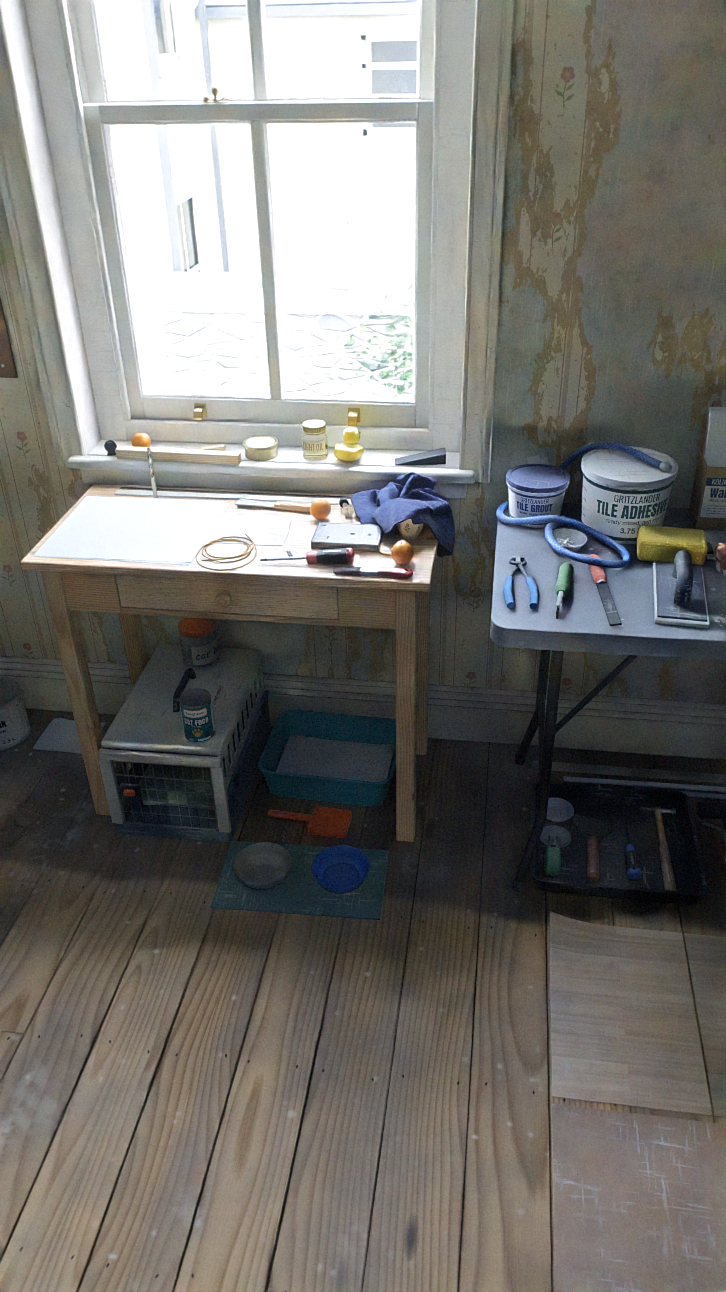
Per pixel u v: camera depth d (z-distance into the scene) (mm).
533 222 2057
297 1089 1903
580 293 2121
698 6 1816
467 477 2350
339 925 2248
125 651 2713
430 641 2667
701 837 2468
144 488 2466
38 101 2147
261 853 2419
